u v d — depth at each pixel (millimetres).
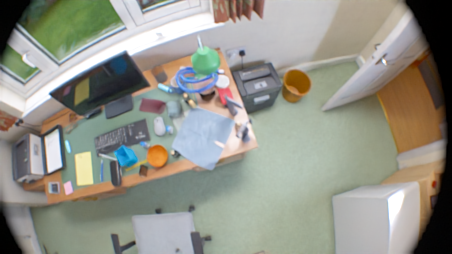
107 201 1827
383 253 803
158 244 1273
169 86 1241
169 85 1242
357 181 1702
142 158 1142
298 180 1764
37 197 1491
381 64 1031
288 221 1679
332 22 1266
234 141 1131
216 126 1155
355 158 1761
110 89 1027
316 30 1352
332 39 1518
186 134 1154
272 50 1527
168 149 1145
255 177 1802
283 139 1866
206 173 1841
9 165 1186
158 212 1701
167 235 1292
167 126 1096
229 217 1730
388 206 846
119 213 1791
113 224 1764
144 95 1239
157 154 1134
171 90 1233
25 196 1304
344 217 1423
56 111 1290
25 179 1144
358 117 1859
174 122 1178
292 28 1287
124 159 1114
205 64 867
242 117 1161
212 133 1145
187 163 1119
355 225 1230
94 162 1156
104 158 1158
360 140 1799
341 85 1960
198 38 850
